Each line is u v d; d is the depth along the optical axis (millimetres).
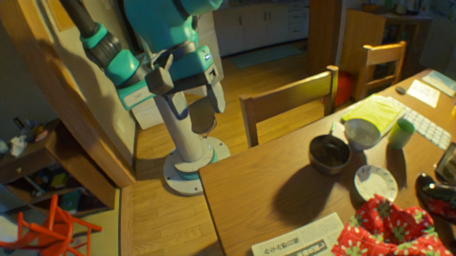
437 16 1604
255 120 555
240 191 443
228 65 2760
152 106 1744
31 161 701
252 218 385
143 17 214
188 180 1253
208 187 464
